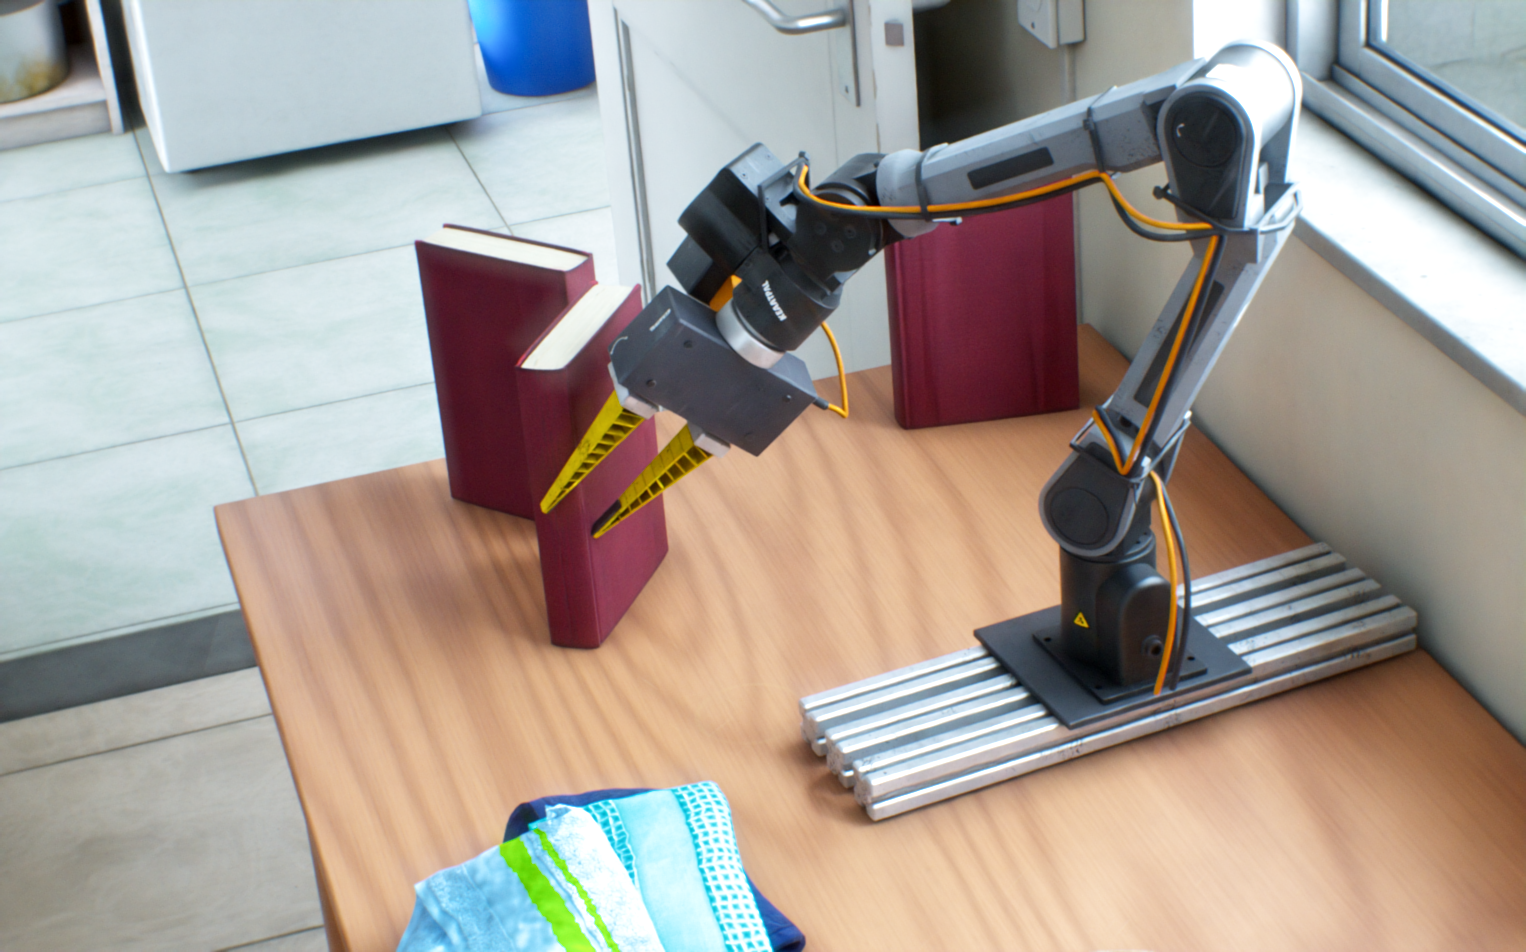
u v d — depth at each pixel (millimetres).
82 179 5143
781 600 2142
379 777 1974
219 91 4980
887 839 1864
